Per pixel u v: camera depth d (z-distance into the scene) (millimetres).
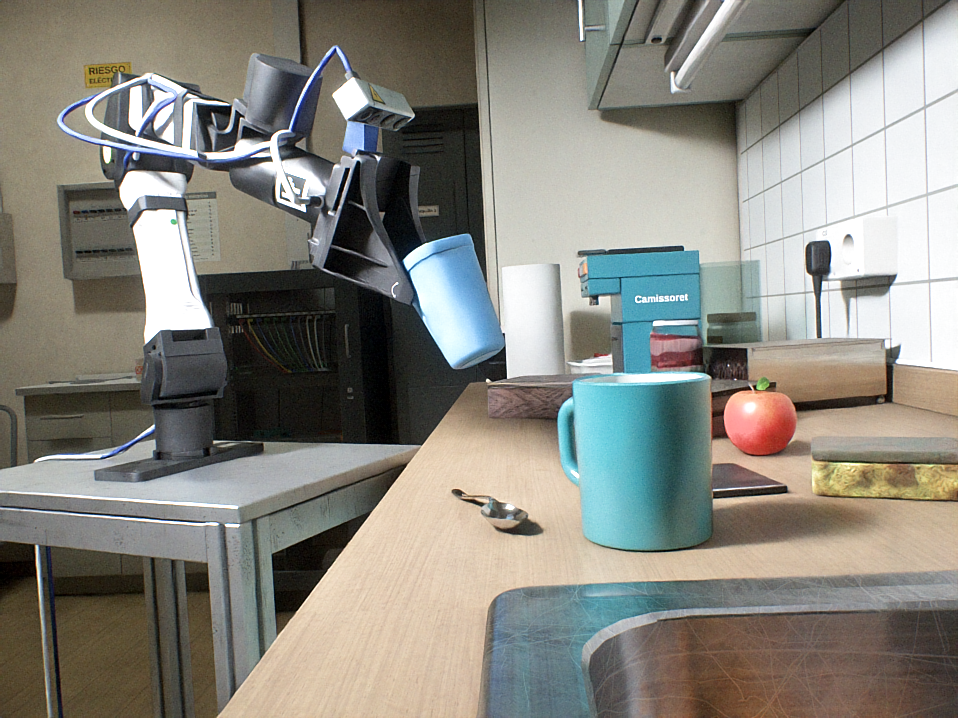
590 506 451
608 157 1719
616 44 1270
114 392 3139
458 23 3341
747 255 1640
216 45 3388
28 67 3427
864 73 1065
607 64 1366
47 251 3462
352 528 2856
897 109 980
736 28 1219
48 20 3413
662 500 429
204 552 703
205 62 3394
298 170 679
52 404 3152
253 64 689
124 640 2719
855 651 336
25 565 3521
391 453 923
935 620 335
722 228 1716
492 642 313
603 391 435
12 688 2384
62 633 2814
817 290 1108
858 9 1074
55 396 3150
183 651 1148
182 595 1149
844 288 1164
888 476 520
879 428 815
